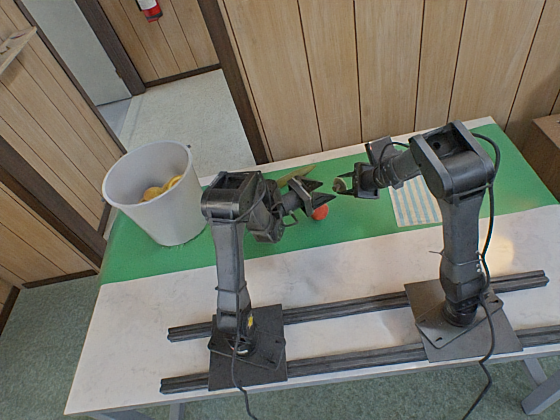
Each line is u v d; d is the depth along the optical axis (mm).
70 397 940
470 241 659
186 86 3499
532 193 1011
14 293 2228
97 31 3148
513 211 995
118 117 3408
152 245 1214
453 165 585
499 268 904
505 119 1595
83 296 2134
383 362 801
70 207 1934
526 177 1049
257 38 1247
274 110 1465
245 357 852
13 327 2104
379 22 1241
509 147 1134
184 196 1061
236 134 2820
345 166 1248
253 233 929
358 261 1004
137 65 3487
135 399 899
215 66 3545
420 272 943
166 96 3461
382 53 1324
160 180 1259
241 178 799
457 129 618
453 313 772
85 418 1675
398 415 1410
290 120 1506
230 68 1306
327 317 911
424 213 1052
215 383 843
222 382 841
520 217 980
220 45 1243
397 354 803
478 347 769
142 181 1223
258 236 951
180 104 3306
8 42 1915
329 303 912
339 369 825
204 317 1000
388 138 905
